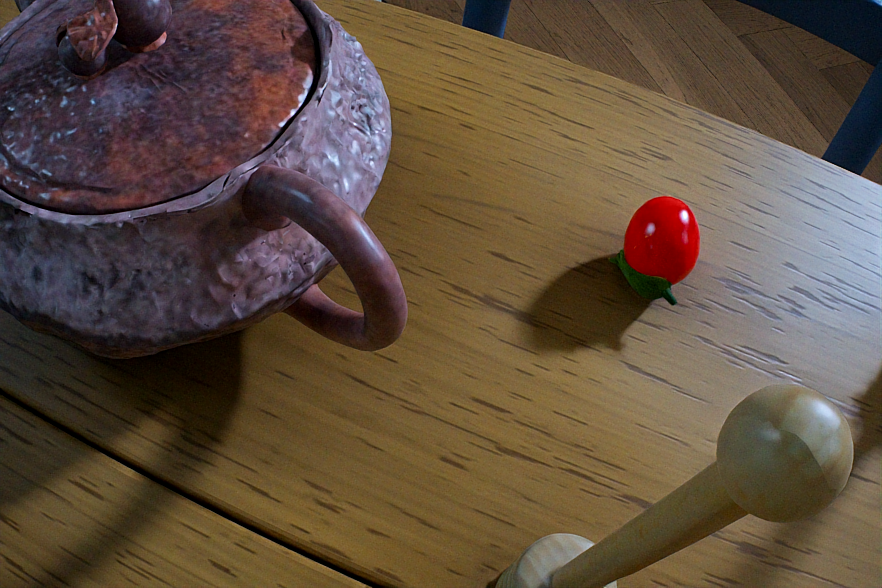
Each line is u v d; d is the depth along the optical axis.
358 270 0.124
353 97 0.164
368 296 0.127
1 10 0.242
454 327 0.183
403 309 0.132
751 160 0.220
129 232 0.132
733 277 0.196
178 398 0.169
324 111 0.152
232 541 0.152
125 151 0.137
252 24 0.159
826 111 1.340
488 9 0.560
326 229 0.123
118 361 0.173
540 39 1.378
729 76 1.366
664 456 0.168
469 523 0.158
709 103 1.318
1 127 0.141
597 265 0.195
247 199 0.138
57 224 0.130
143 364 0.173
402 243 0.195
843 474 0.054
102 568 0.147
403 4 1.410
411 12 0.246
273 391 0.171
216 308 0.144
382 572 0.151
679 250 0.177
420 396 0.173
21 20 0.161
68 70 0.142
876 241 0.207
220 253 0.141
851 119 0.518
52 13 0.161
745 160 0.220
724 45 1.418
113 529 0.151
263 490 0.159
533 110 0.224
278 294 0.150
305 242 0.150
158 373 0.172
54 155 0.137
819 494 0.053
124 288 0.139
